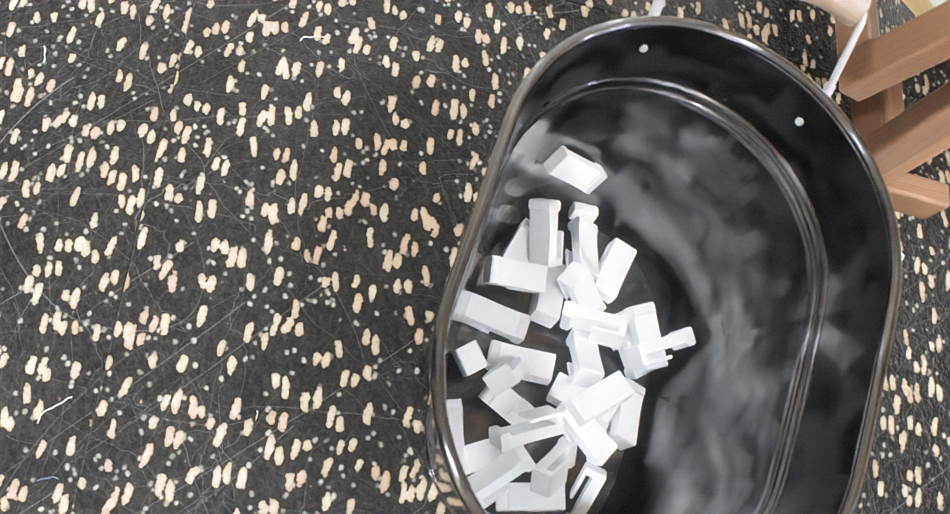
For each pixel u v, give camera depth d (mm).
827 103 471
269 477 610
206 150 670
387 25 699
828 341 475
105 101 680
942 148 569
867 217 469
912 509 601
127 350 631
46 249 650
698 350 581
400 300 641
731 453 510
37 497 606
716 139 540
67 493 606
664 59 509
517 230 637
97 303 640
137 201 659
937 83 696
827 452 443
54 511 603
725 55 494
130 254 649
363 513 603
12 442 615
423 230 655
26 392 624
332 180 664
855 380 445
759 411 503
